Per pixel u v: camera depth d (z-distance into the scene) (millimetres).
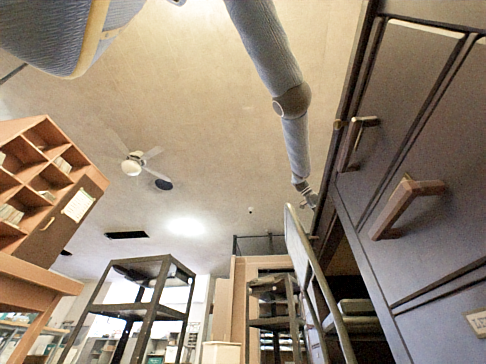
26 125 1625
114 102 2706
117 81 2501
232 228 5216
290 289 1952
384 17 277
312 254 590
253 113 2792
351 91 379
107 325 10214
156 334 6983
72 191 1913
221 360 1971
